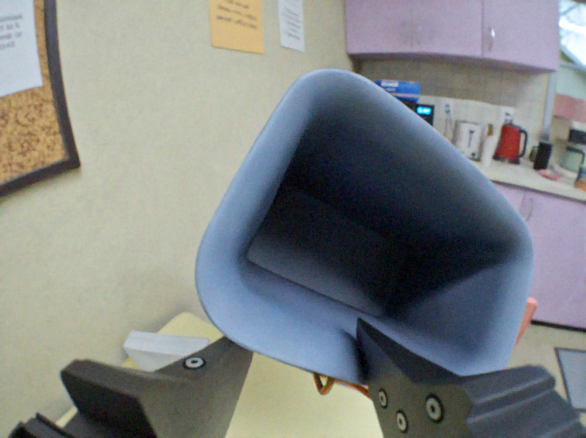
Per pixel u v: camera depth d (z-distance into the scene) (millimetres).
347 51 1245
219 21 481
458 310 167
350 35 1192
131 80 356
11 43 161
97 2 249
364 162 149
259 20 597
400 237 230
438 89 1334
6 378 198
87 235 344
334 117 125
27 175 230
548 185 770
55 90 237
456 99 1302
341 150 149
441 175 130
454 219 155
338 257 240
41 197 265
